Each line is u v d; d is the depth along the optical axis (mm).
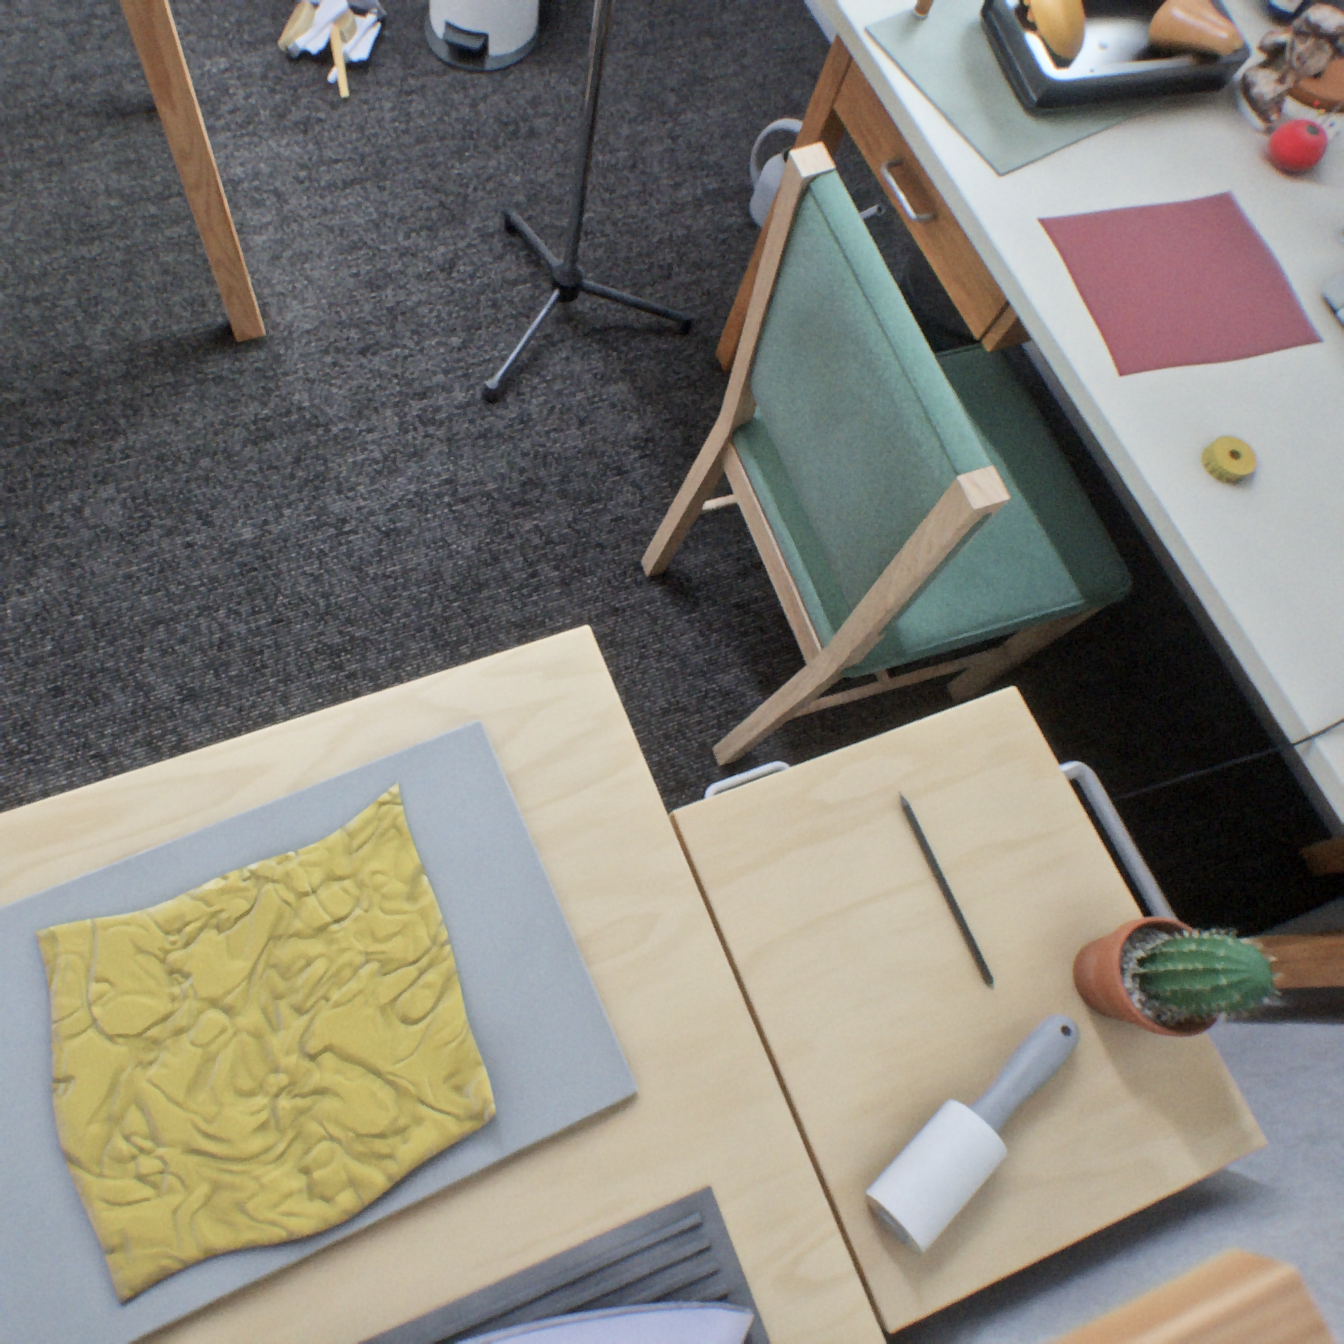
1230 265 1150
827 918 794
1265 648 974
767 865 806
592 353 1958
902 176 1291
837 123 1423
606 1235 635
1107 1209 733
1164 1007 726
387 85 2173
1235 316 1123
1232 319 1121
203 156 1507
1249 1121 762
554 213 2078
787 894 799
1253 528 1023
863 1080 753
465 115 2158
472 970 678
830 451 1064
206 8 2216
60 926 666
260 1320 608
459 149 2122
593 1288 623
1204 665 1809
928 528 895
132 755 1610
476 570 1772
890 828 824
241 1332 605
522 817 720
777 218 1008
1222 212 1180
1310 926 1555
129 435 1818
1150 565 1877
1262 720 1772
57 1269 600
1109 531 1897
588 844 727
